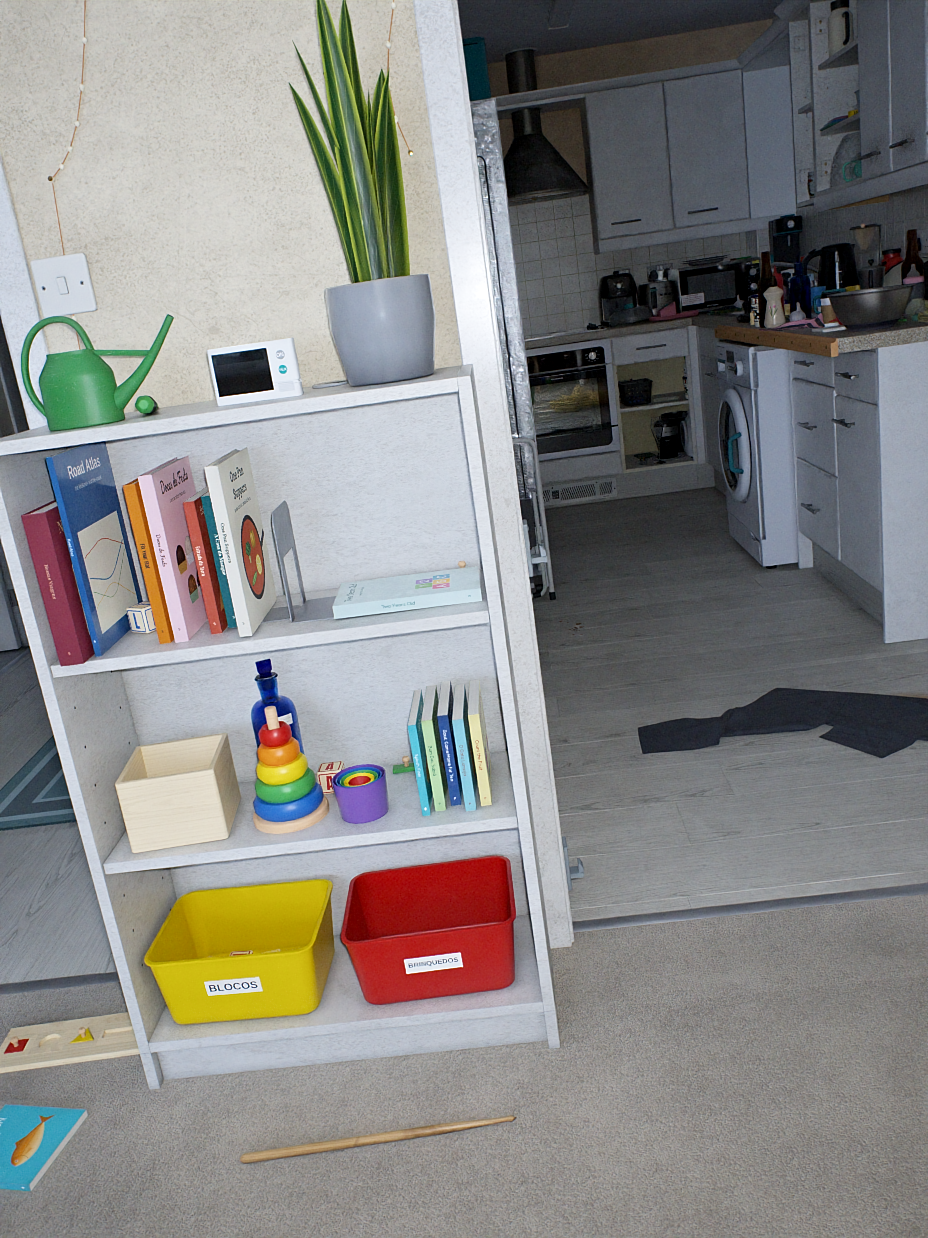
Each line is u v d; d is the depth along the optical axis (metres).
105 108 1.565
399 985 1.700
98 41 1.539
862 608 3.529
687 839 2.256
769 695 2.929
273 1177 1.517
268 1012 1.717
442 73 1.529
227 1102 1.678
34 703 3.793
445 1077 1.664
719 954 1.865
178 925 1.841
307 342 1.656
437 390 1.397
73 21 1.532
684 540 4.754
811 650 3.223
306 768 1.660
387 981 1.696
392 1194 1.458
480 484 1.432
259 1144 1.582
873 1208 1.331
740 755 2.605
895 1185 1.359
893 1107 1.482
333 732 1.814
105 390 1.465
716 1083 1.572
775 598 3.763
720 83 5.421
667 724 2.802
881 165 3.565
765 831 2.243
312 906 1.877
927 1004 1.670
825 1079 1.549
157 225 1.610
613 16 5.071
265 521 1.710
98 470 1.617
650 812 2.392
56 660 1.552
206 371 1.672
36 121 1.572
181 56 1.542
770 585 3.920
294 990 1.697
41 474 1.580
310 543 1.719
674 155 5.524
